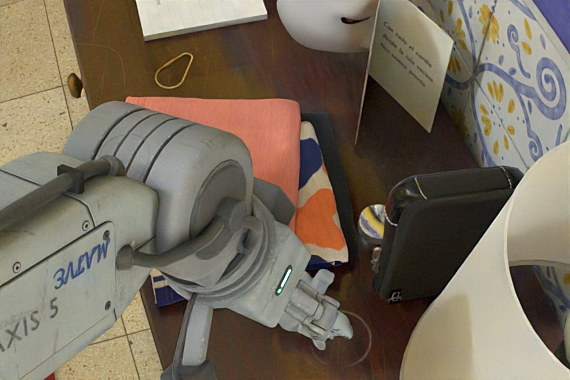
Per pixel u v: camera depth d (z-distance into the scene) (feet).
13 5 7.143
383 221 2.885
